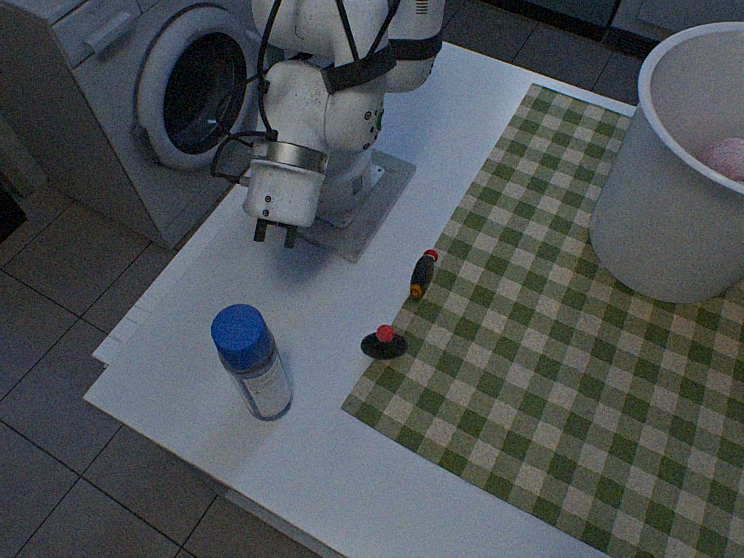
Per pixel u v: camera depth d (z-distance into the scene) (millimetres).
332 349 762
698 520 657
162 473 1506
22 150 1867
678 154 591
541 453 690
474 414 716
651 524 654
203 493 1481
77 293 1775
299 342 766
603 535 648
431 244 849
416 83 658
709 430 709
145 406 720
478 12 2497
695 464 688
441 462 686
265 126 548
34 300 1761
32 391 1616
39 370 1647
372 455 692
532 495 666
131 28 1313
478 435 703
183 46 1414
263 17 516
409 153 939
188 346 762
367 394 728
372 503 664
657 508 663
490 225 863
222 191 1949
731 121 787
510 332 774
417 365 748
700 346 765
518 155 935
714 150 779
